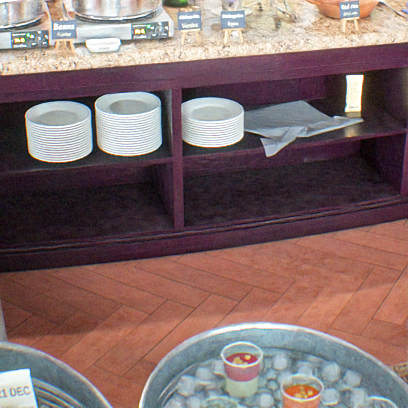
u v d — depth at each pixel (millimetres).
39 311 2952
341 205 3611
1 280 3138
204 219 3476
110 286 3154
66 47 3111
